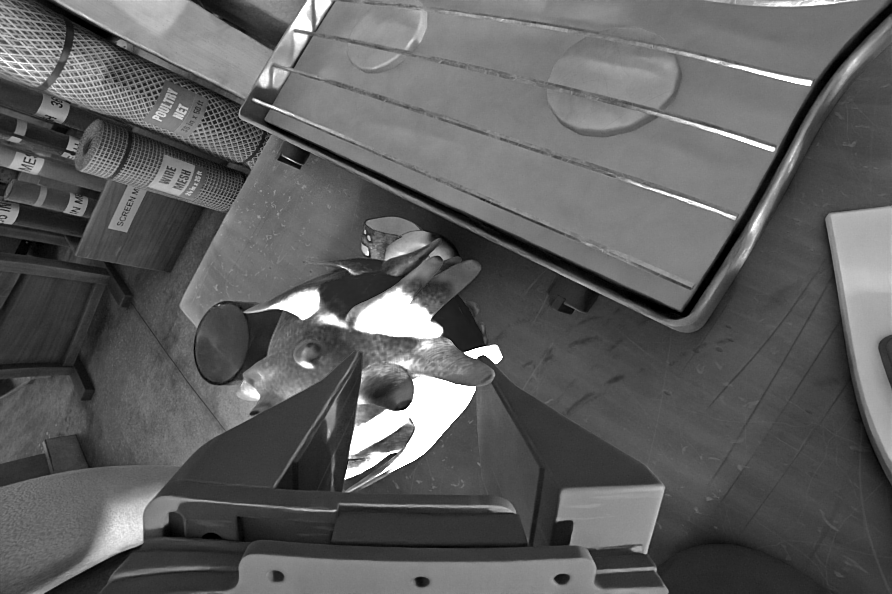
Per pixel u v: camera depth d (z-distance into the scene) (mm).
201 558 64
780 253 264
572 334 318
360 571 60
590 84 288
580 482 83
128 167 1394
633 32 282
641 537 83
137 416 1990
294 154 449
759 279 268
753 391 257
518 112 325
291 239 489
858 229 235
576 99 290
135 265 1923
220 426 1669
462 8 373
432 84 371
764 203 214
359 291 185
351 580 61
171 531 72
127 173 1407
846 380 234
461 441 343
